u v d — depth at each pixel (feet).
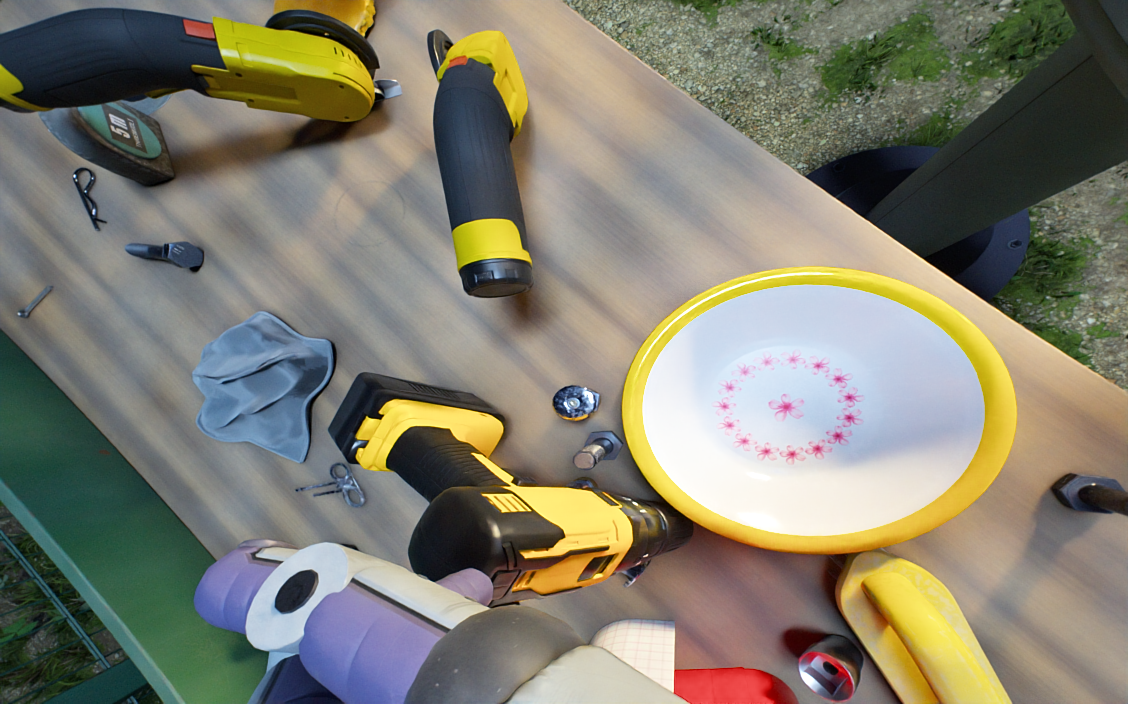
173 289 1.460
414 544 0.632
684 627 1.116
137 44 0.966
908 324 0.892
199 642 1.236
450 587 0.397
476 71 0.836
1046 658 0.959
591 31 1.154
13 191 1.593
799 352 1.036
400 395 0.926
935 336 0.873
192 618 1.267
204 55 0.997
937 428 0.907
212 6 1.405
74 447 1.434
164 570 1.316
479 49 0.893
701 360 1.046
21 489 1.263
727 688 1.027
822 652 0.922
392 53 1.279
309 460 1.354
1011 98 1.801
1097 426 0.935
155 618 1.216
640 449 0.979
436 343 1.257
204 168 1.426
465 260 0.774
